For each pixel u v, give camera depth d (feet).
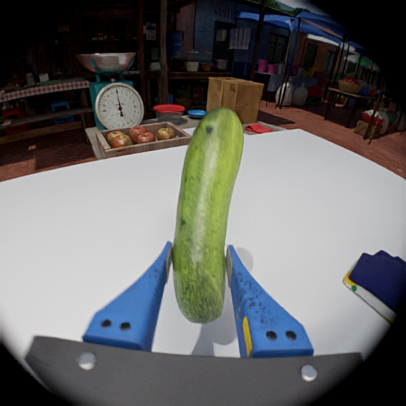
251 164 1.961
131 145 2.219
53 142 8.882
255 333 0.265
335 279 0.975
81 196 1.439
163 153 2.072
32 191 1.462
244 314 0.307
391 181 1.886
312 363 0.199
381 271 0.914
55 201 1.380
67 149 8.277
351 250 1.132
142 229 1.208
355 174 1.937
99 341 0.253
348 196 1.600
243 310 0.315
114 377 0.185
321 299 0.889
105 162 1.867
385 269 0.921
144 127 2.632
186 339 0.750
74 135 9.586
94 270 0.970
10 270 0.921
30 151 8.102
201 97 18.446
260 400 0.167
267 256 1.087
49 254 1.023
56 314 0.783
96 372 0.187
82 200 1.402
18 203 1.341
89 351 0.208
